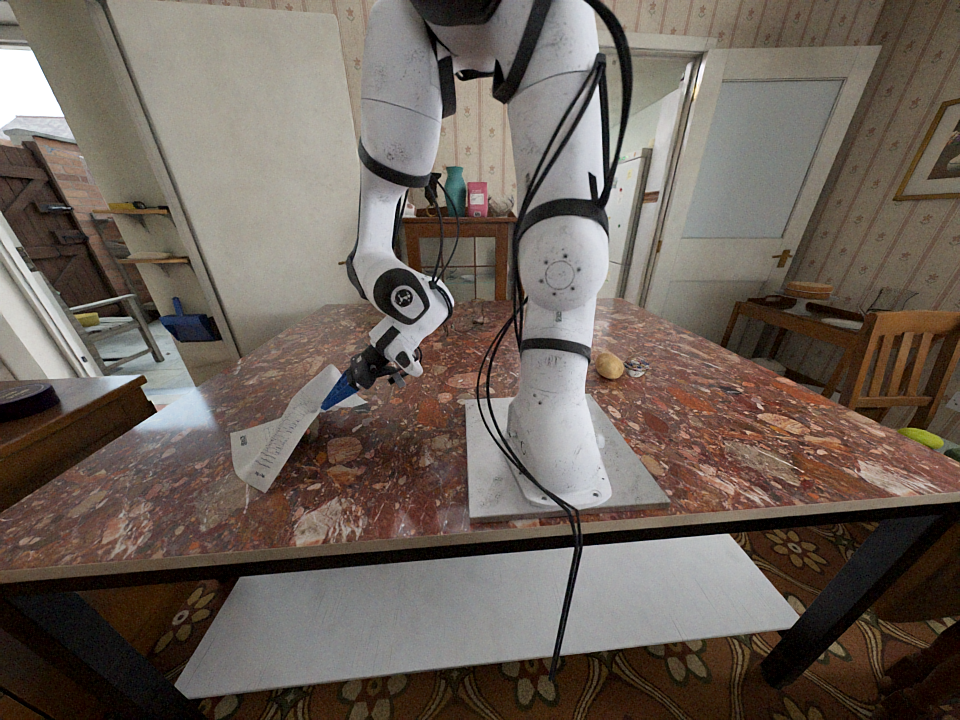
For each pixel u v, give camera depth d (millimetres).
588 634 766
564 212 327
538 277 331
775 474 513
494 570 906
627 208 2769
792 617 798
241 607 820
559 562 927
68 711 622
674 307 2075
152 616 798
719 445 579
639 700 820
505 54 331
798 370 2000
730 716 794
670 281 2001
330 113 1372
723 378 821
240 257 1569
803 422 644
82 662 491
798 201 1766
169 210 1510
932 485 492
